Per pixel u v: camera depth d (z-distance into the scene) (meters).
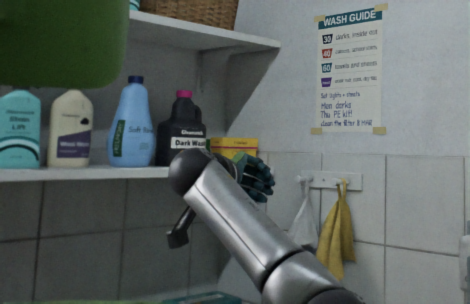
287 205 1.491
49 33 0.283
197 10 1.436
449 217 1.185
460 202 1.173
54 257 1.309
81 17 0.280
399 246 1.255
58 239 1.319
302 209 1.401
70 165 1.233
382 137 1.328
